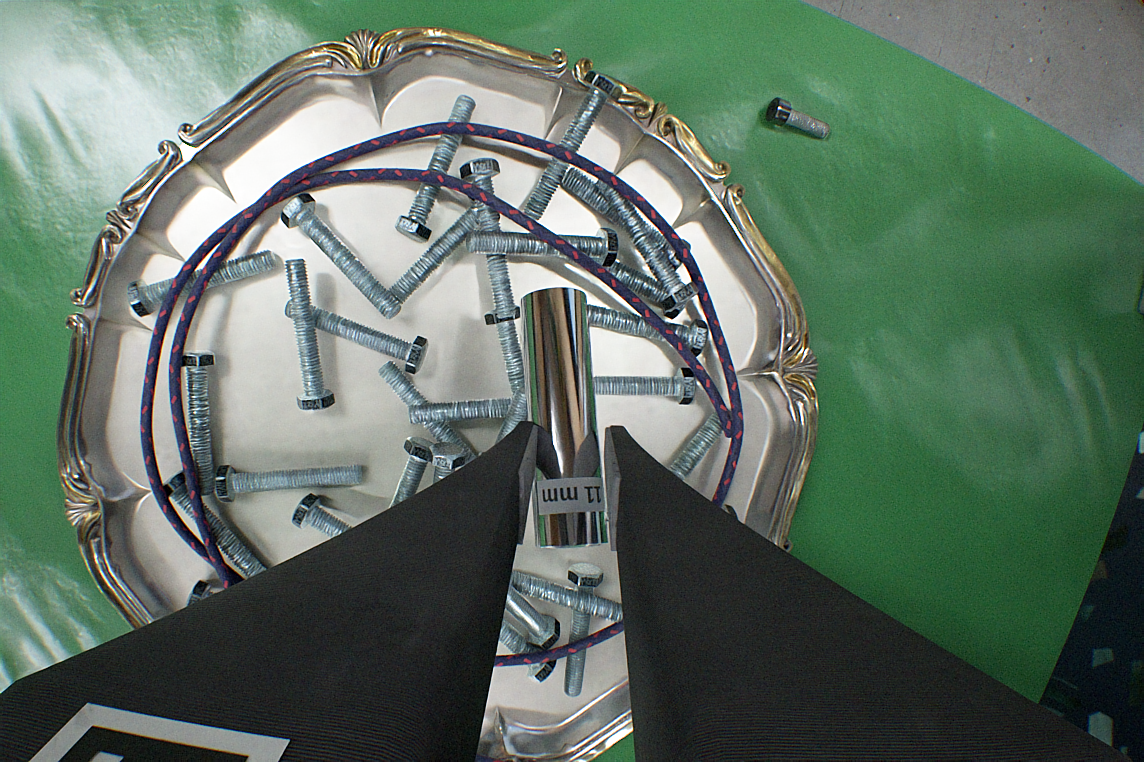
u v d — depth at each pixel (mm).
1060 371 267
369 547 81
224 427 248
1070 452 271
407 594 69
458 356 250
